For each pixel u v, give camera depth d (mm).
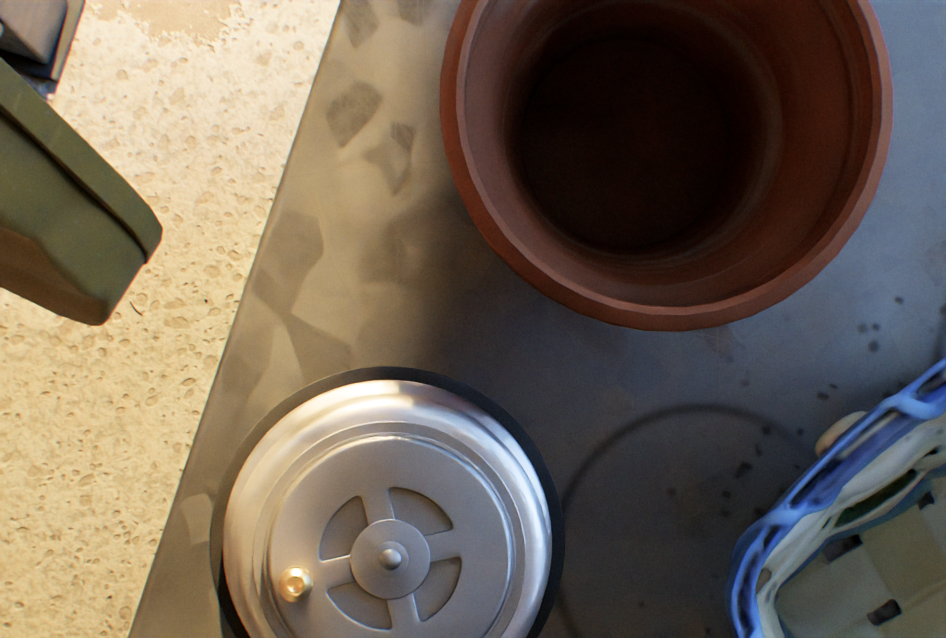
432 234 625
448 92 524
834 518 591
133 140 1455
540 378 628
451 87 524
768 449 634
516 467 515
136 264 387
